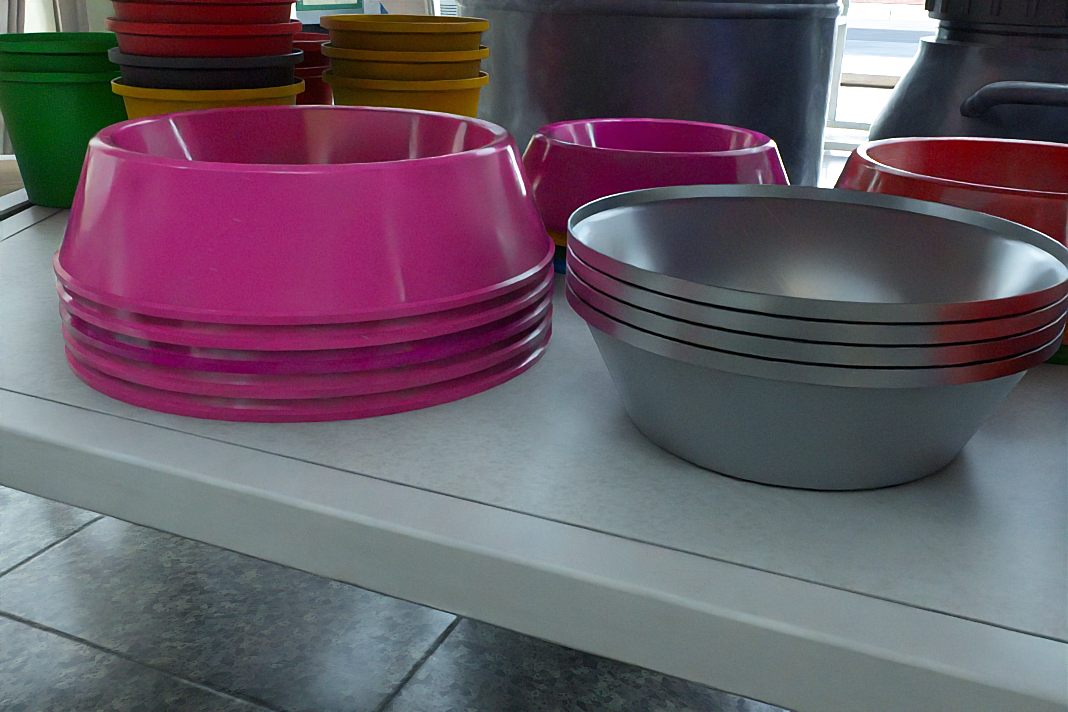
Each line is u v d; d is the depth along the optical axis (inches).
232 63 21.78
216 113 18.87
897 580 10.95
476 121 18.44
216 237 13.85
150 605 27.78
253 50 22.22
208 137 18.71
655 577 10.87
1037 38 30.42
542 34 33.25
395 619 27.47
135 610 27.55
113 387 14.93
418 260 14.41
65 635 26.46
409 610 27.87
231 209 13.82
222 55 21.87
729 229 16.83
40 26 167.98
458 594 11.65
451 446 13.73
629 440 14.05
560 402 15.22
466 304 14.81
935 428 12.17
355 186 14.05
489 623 11.62
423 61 24.45
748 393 11.85
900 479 12.82
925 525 12.07
